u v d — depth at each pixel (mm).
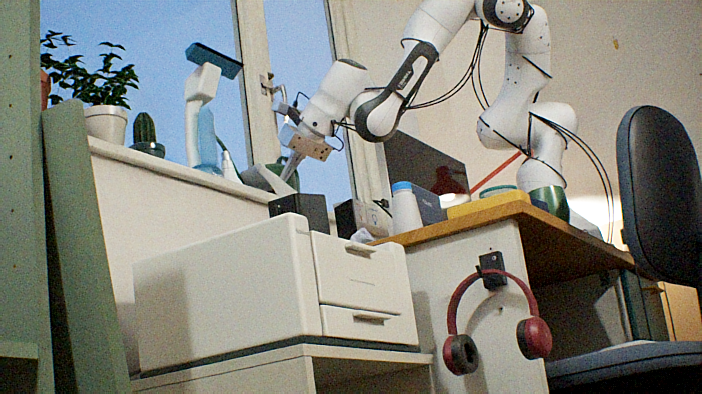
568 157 2980
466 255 1690
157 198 1759
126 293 1615
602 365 1696
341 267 1445
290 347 1292
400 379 1627
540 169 2180
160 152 1903
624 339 2256
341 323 1395
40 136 1123
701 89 2780
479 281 1666
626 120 1789
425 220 1911
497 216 1649
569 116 2235
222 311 1400
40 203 1094
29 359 1026
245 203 2008
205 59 2053
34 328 1044
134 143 1918
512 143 2223
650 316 2407
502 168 2895
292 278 1342
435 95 3149
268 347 1343
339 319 1394
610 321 2284
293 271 1344
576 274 2298
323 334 1358
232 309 1390
